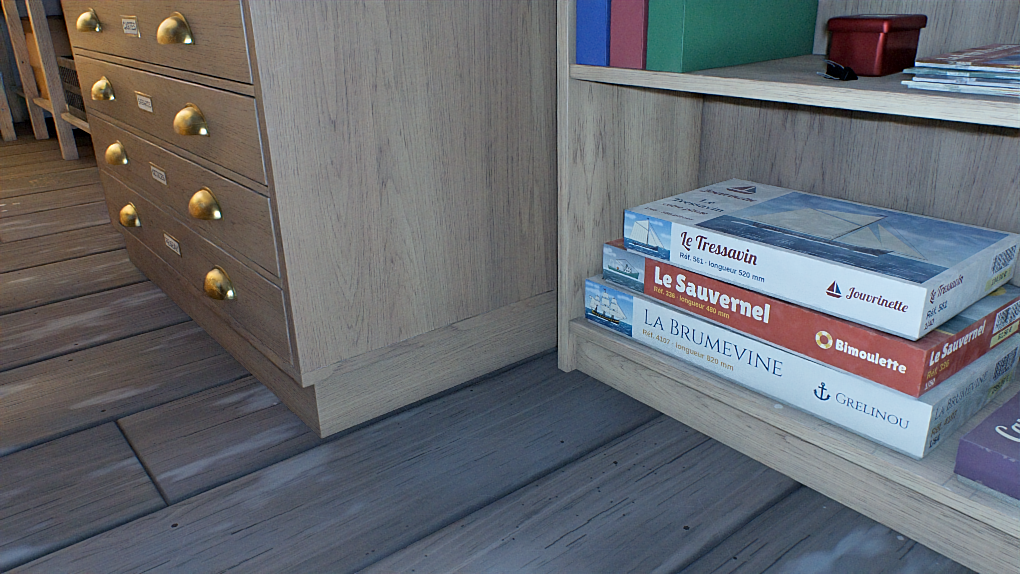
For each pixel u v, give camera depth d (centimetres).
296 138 91.0
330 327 100.9
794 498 91.2
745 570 80.4
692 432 105.0
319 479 97.2
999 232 92.4
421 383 114.4
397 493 94.1
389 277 104.5
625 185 118.4
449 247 109.5
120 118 141.6
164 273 153.9
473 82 104.4
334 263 98.7
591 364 119.6
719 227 97.1
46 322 145.8
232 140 98.0
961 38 93.0
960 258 84.5
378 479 96.8
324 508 91.8
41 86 318.2
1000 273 90.0
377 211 100.5
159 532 88.6
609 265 111.8
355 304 102.3
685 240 98.8
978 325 84.5
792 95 80.4
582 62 103.0
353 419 108.4
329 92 92.0
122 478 98.5
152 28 112.6
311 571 82.0
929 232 93.1
